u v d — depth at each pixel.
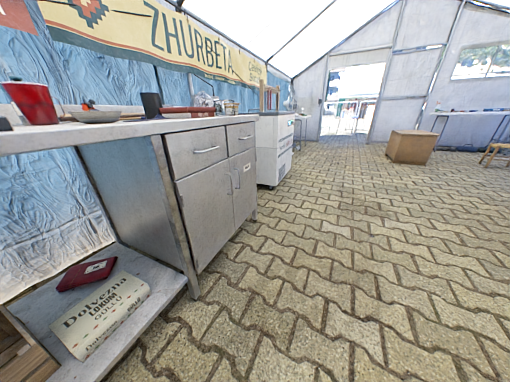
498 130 3.453
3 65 0.737
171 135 0.549
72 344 0.501
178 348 0.682
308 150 3.939
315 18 2.466
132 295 0.632
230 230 1.020
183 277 0.769
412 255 1.079
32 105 0.432
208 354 0.663
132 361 0.651
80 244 1.076
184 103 1.645
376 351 0.656
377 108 4.072
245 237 1.274
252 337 0.708
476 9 3.001
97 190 0.857
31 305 0.674
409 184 2.063
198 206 0.723
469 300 0.818
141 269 0.816
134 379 0.606
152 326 0.756
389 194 1.838
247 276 0.972
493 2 2.884
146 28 1.144
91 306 0.599
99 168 0.753
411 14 3.332
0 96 0.743
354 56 3.918
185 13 1.378
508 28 2.951
